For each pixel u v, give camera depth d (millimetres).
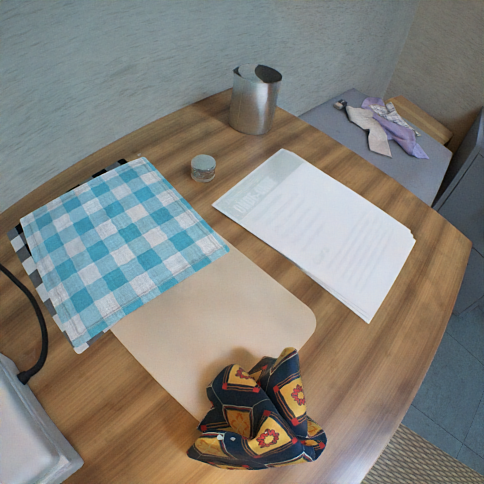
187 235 341
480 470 788
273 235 358
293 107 812
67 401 227
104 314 277
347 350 292
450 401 999
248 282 320
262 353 279
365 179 446
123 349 266
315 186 415
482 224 949
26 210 339
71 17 251
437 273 362
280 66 636
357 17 728
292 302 313
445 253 384
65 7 235
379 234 381
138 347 267
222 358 272
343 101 935
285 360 223
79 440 209
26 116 292
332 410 255
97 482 189
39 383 230
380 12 812
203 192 388
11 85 250
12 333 251
